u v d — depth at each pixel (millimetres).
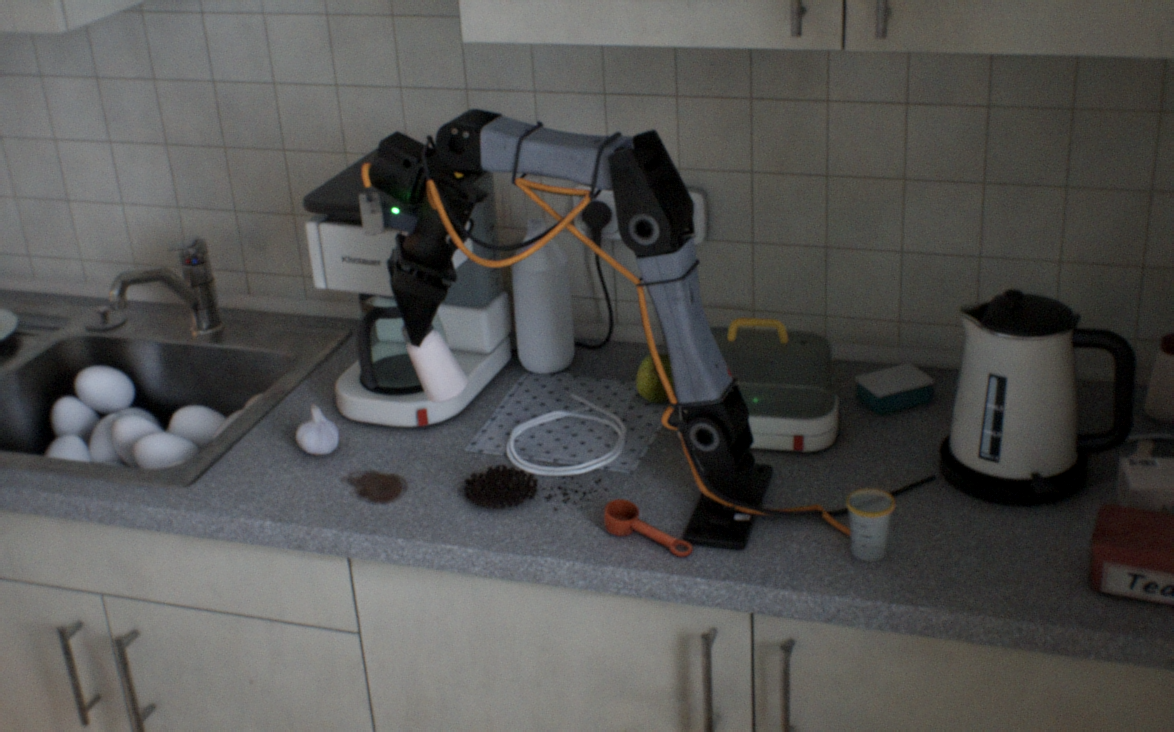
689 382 1734
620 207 1662
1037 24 1582
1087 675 1624
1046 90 1934
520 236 2266
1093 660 1614
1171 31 1544
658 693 1821
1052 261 2029
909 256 2088
